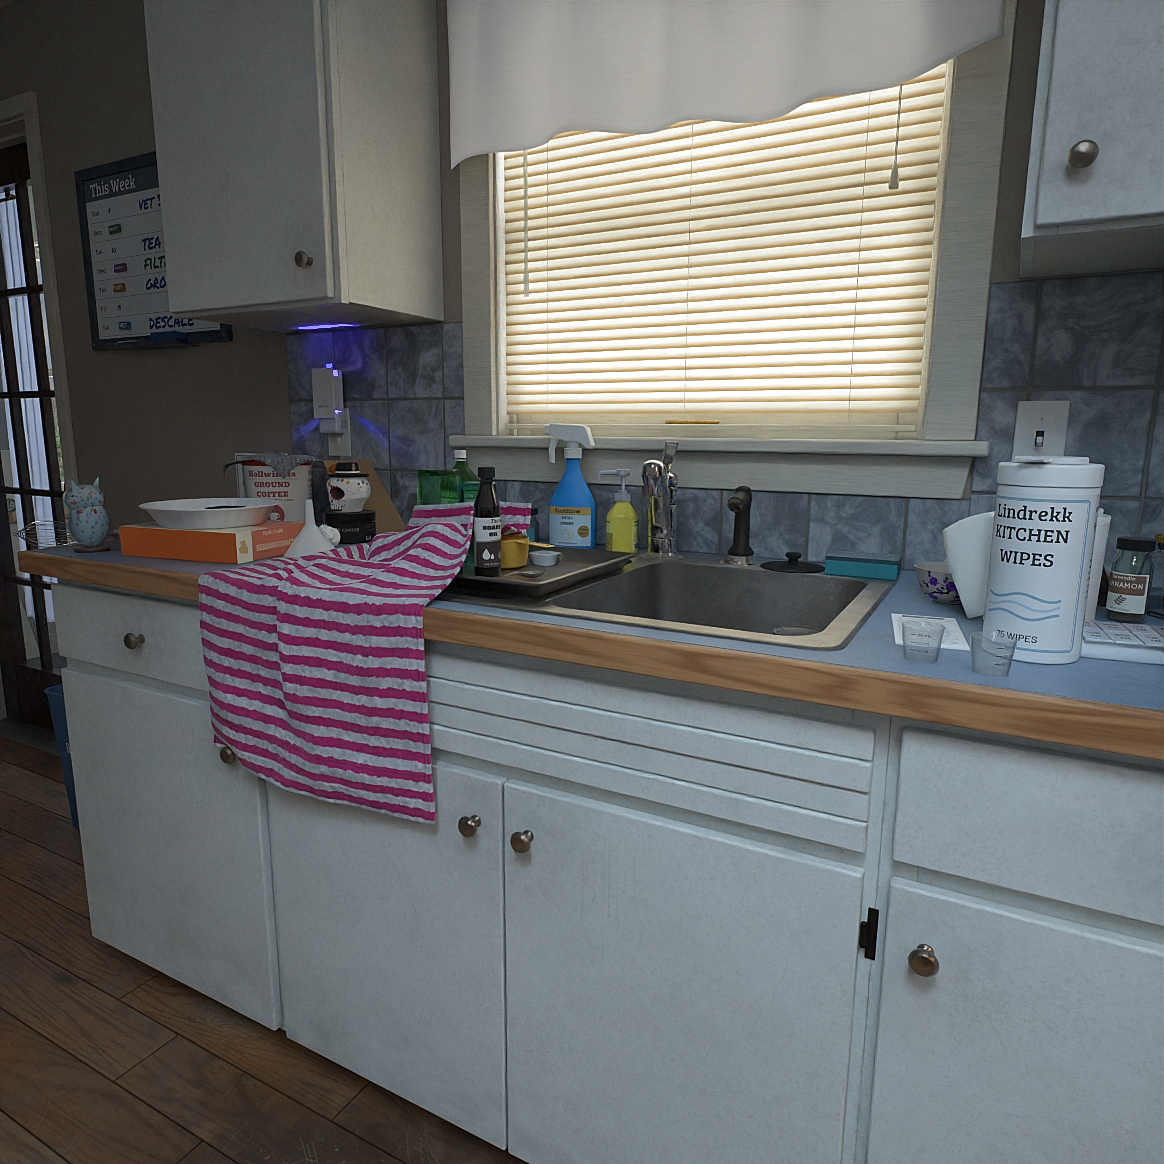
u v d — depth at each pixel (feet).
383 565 3.834
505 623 3.152
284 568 3.923
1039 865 2.426
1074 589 2.568
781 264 4.538
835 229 4.381
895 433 4.510
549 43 4.651
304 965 4.248
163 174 5.255
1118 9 2.789
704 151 4.647
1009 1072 2.567
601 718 3.102
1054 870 2.408
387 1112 4.382
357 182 4.804
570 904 3.320
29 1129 4.258
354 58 4.694
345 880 3.980
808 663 2.606
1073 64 2.873
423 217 5.350
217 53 4.856
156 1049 4.814
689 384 4.912
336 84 4.593
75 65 7.124
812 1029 2.878
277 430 6.624
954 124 3.934
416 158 5.237
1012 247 3.945
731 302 4.710
